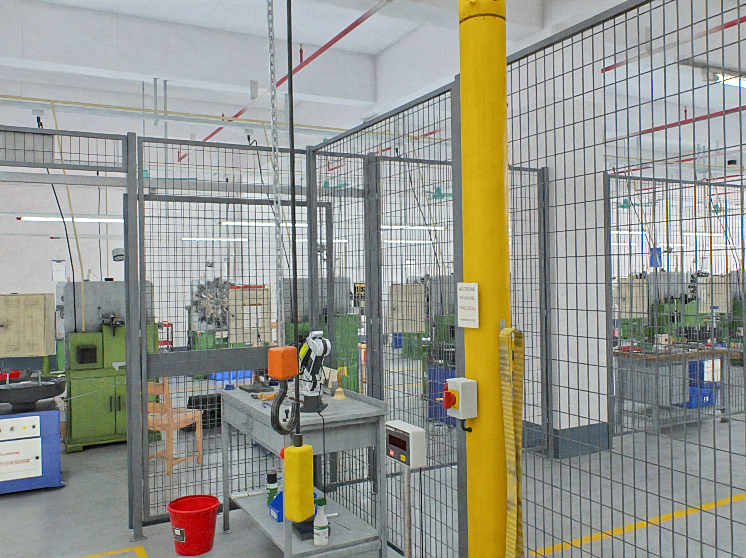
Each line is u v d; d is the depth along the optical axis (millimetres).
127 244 4254
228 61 7788
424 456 2969
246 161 13690
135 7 7059
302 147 11081
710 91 10750
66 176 4083
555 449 5865
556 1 5779
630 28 6450
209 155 13910
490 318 2336
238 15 7320
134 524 4182
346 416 3442
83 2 6910
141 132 10372
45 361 6528
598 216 6085
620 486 5069
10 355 6392
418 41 7771
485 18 2337
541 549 3935
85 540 4191
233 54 7817
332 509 3989
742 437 6493
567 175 5909
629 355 6869
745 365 1909
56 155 12543
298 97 8375
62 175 4073
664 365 6752
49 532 4336
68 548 4070
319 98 8439
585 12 5548
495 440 2335
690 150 15968
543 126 5941
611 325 6198
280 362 1399
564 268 5881
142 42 7334
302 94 8241
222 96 10552
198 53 7624
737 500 4716
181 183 4364
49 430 5238
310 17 7411
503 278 2351
